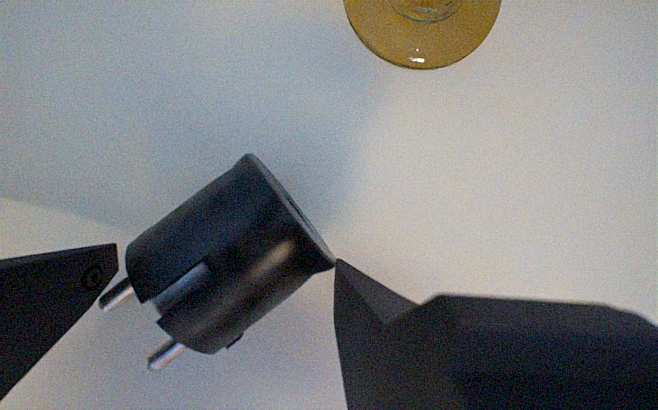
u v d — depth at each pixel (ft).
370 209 0.427
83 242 0.418
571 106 0.433
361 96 0.426
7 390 0.258
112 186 0.419
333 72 0.426
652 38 0.435
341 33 0.426
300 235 0.280
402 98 0.428
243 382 0.423
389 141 0.427
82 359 0.418
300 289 0.425
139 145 0.420
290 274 0.292
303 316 0.425
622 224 0.435
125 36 0.419
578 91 0.433
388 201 0.427
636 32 0.435
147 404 0.420
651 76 0.435
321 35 0.425
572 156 0.433
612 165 0.434
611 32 0.434
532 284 0.432
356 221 0.426
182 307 0.274
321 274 0.425
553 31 0.432
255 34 0.423
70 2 0.418
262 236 0.275
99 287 0.341
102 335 0.419
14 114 0.416
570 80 0.433
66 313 0.303
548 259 0.432
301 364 0.425
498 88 0.431
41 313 0.279
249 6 0.423
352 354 0.260
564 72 0.433
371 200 0.427
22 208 0.416
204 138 0.422
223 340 0.303
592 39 0.434
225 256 0.274
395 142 0.428
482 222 0.430
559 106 0.433
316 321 0.425
